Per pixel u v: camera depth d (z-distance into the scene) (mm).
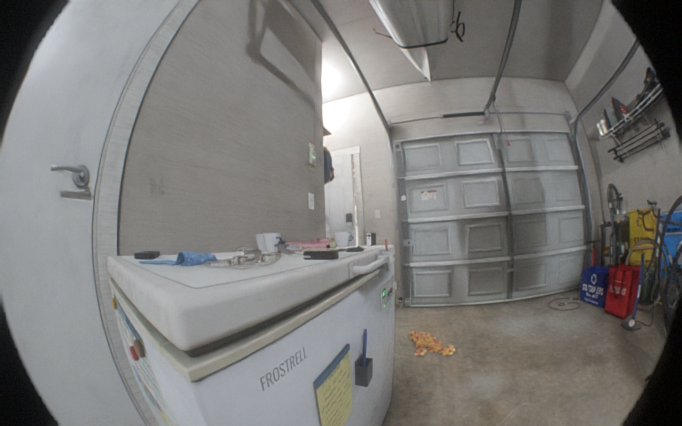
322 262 356
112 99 329
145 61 394
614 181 1023
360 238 2793
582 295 1159
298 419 205
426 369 1107
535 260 1858
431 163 2482
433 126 2490
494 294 2057
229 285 169
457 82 2344
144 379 200
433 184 2458
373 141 2816
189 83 618
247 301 172
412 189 2566
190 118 653
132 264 240
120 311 235
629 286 449
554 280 1700
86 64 171
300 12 1408
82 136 256
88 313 256
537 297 1762
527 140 1938
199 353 128
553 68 1413
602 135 941
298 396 217
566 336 818
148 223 511
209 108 736
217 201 797
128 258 307
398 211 2522
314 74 1671
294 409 204
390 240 2651
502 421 460
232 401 130
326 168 1778
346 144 2977
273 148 1155
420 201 2519
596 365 347
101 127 317
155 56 426
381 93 2802
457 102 2353
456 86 2353
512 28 803
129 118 404
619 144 779
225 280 184
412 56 1683
